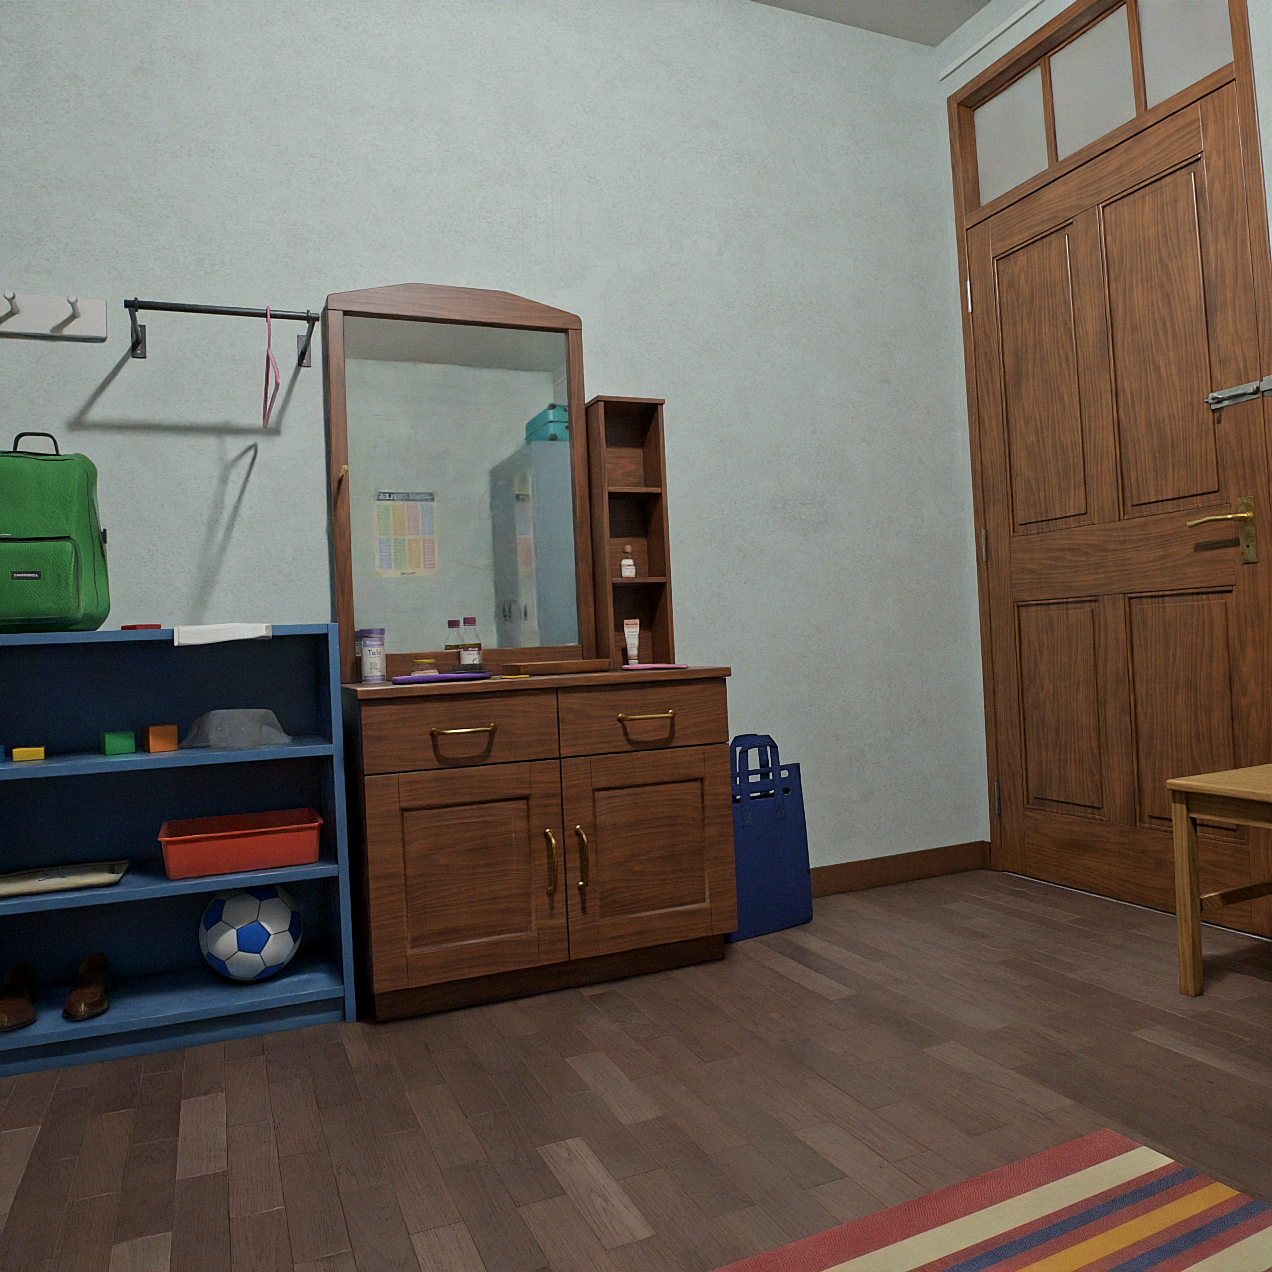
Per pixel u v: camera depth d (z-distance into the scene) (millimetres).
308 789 2377
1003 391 3056
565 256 2714
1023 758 3033
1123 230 2623
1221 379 2381
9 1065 1860
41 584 1944
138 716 2237
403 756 2076
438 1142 1560
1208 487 2427
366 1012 2153
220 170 2369
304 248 2441
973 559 3206
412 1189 1422
